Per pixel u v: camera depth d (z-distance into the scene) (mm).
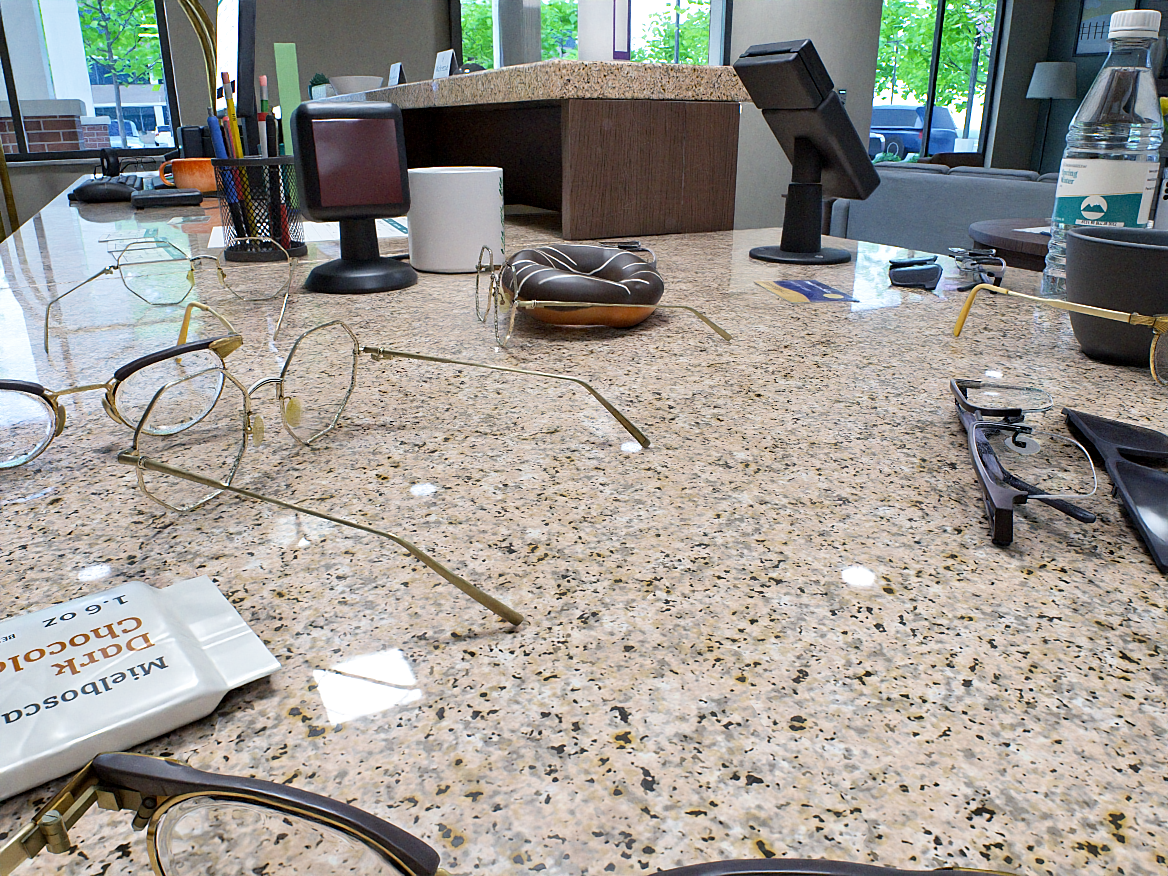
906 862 145
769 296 626
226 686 184
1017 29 6627
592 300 495
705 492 294
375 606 225
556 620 219
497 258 738
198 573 241
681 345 488
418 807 158
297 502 287
